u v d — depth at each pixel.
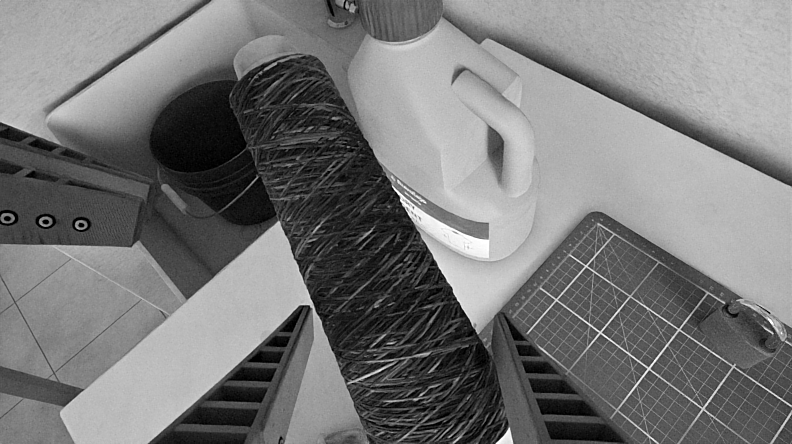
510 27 0.719
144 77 1.018
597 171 0.566
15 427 1.575
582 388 0.452
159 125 0.999
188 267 0.903
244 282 0.570
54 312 1.767
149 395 0.521
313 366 0.507
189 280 0.813
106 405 0.523
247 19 1.096
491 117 0.378
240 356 0.525
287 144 0.177
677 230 0.516
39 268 1.877
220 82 1.024
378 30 0.371
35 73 0.922
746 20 0.480
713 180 0.537
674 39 0.547
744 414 0.422
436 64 0.387
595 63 0.651
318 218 0.175
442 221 0.495
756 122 0.545
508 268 0.525
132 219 0.155
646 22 0.557
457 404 0.168
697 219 0.518
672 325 0.467
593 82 0.676
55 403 1.060
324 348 0.514
